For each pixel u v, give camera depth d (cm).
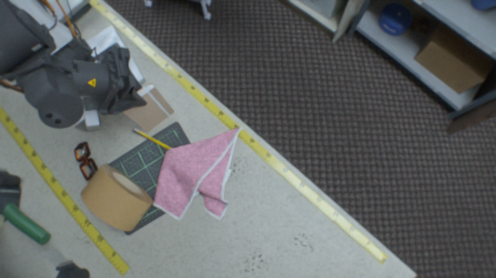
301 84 163.6
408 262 135.1
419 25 154.0
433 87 147.6
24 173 61.0
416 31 157.5
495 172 146.7
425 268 133.9
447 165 148.7
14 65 30.4
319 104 160.1
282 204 58.3
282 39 172.3
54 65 31.0
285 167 60.3
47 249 56.1
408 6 162.8
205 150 60.8
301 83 163.8
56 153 62.2
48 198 59.3
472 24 109.9
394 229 140.2
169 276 54.6
